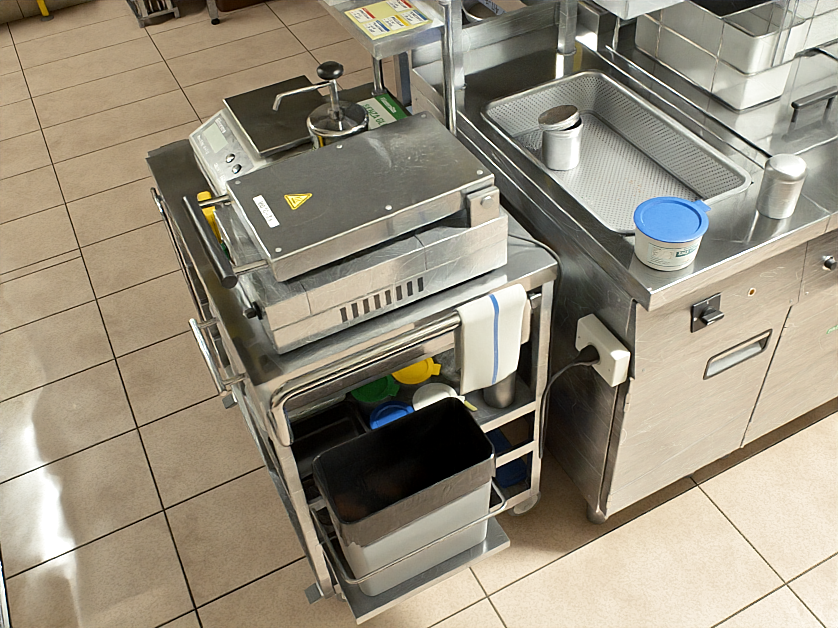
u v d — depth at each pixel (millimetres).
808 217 1463
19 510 2192
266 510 2144
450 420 1570
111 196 3183
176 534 2111
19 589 2029
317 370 1222
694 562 1968
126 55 4012
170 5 4192
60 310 2740
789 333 1716
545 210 1583
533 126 1881
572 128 1774
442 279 1382
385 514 1379
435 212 1307
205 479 2225
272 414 1226
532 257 1464
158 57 3976
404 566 1548
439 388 1712
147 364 2540
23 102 3747
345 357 1239
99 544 2104
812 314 1711
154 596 1993
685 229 1352
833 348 1873
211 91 3711
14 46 4164
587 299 1562
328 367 1226
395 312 1387
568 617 1892
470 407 1739
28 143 3495
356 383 1440
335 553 1502
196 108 3613
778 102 1721
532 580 1962
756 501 2073
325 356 1326
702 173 1655
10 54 4098
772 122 1670
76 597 2004
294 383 1209
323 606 1948
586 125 1979
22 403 2459
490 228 1359
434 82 1879
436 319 1284
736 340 1624
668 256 1359
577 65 1893
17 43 4182
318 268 1295
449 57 1490
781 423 2013
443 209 1311
